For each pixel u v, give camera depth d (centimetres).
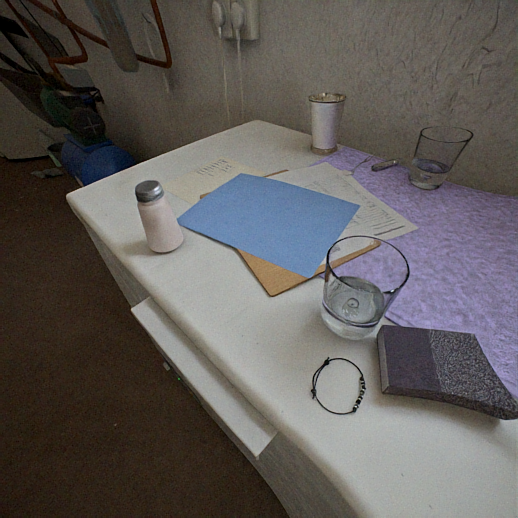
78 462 96.9
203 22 96.8
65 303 144.8
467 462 24.9
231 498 87.5
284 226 47.3
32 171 256.2
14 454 101.8
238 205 52.3
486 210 50.1
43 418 106.9
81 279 157.0
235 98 104.9
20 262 168.6
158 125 159.0
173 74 123.6
